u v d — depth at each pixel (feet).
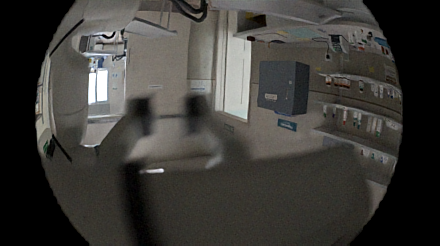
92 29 0.706
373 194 3.189
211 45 10.808
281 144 7.136
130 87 8.754
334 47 3.972
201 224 0.166
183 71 10.103
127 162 0.196
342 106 4.046
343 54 4.371
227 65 11.003
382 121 3.166
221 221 0.171
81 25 0.603
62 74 0.645
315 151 0.253
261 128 8.104
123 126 0.257
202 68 10.839
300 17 3.294
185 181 0.195
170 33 5.908
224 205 0.184
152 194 0.177
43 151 4.233
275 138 7.411
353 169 0.232
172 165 10.341
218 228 0.165
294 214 0.183
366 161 3.841
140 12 7.980
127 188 0.168
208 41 10.650
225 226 0.168
